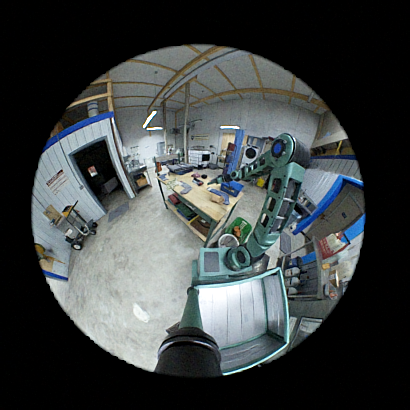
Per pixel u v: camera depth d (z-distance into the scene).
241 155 3.485
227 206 0.704
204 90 1.124
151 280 0.785
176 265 1.012
